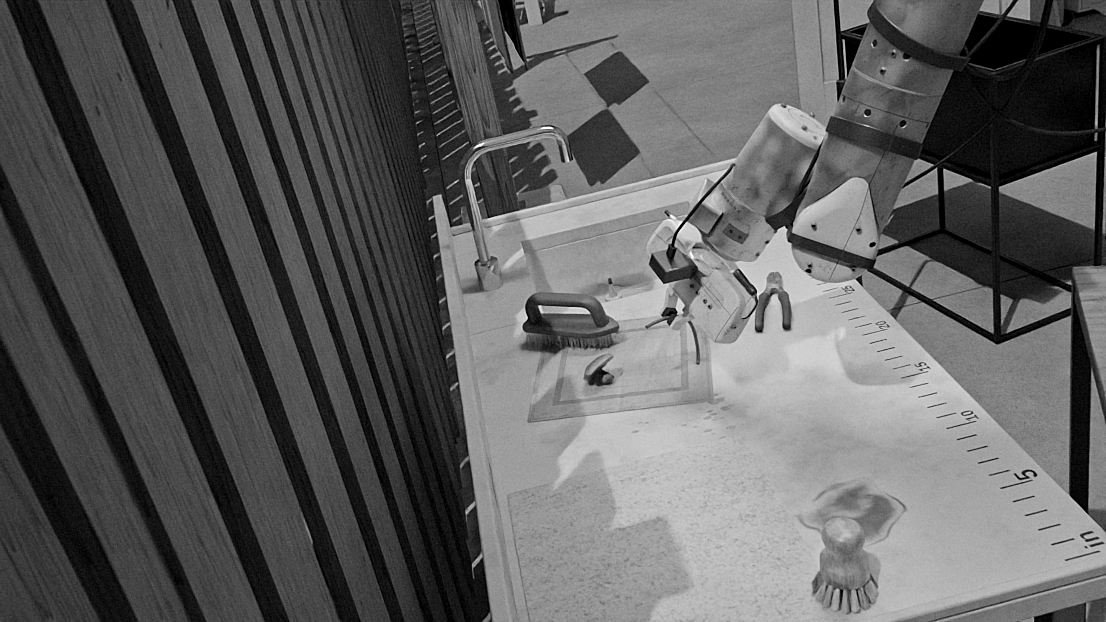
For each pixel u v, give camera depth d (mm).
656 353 1641
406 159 4203
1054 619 1170
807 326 1631
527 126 5817
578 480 1394
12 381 504
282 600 858
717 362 1588
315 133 1811
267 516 873
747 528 1254
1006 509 1208
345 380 1420
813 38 4658
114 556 560
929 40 1159
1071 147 2996
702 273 1473
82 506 537
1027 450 2710
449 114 6296
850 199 1236
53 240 563
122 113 758
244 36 1317
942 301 3410
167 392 682
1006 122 2884
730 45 6443
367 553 1277
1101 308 1517
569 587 1223
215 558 697
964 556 1157
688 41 6705
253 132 1218
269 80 1419
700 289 1470
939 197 3766
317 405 1281
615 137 5386
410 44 8116
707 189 1447
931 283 3522
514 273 1995
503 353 1734
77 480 538
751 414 1456
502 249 2104
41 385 524
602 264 2175
